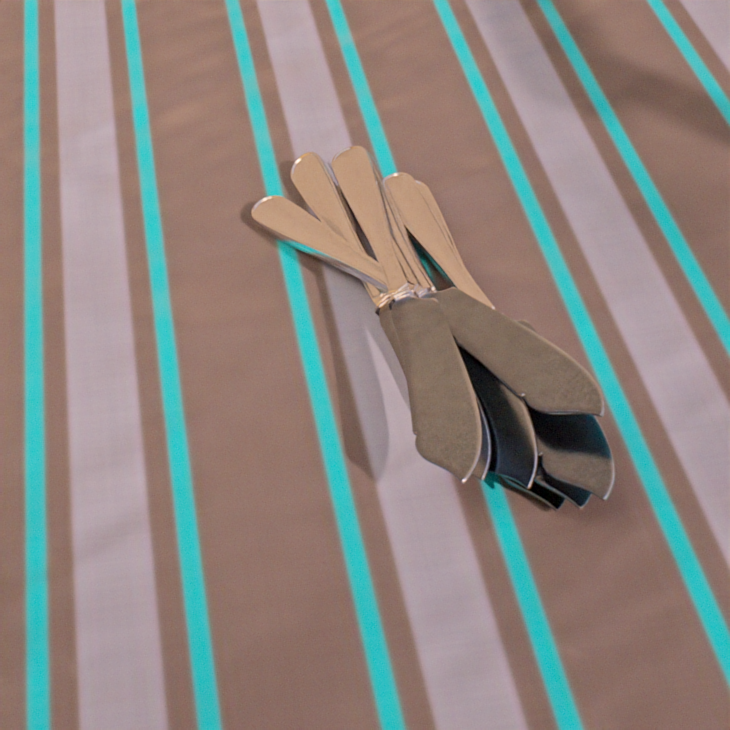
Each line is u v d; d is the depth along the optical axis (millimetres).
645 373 545
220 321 583
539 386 508
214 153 673
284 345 570
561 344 560
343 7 767
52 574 489
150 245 624
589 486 482
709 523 487
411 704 441
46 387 560
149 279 606
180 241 624
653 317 568
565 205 626
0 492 519
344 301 588
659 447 515
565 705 437
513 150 660
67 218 642
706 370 544
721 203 620
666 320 566
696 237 604
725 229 607
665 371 545
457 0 765
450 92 699
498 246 608
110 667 459
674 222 612
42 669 459
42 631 471
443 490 507
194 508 508
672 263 592
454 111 687
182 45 748
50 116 705
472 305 547
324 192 628
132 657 461
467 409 499
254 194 647
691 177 636
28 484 521
